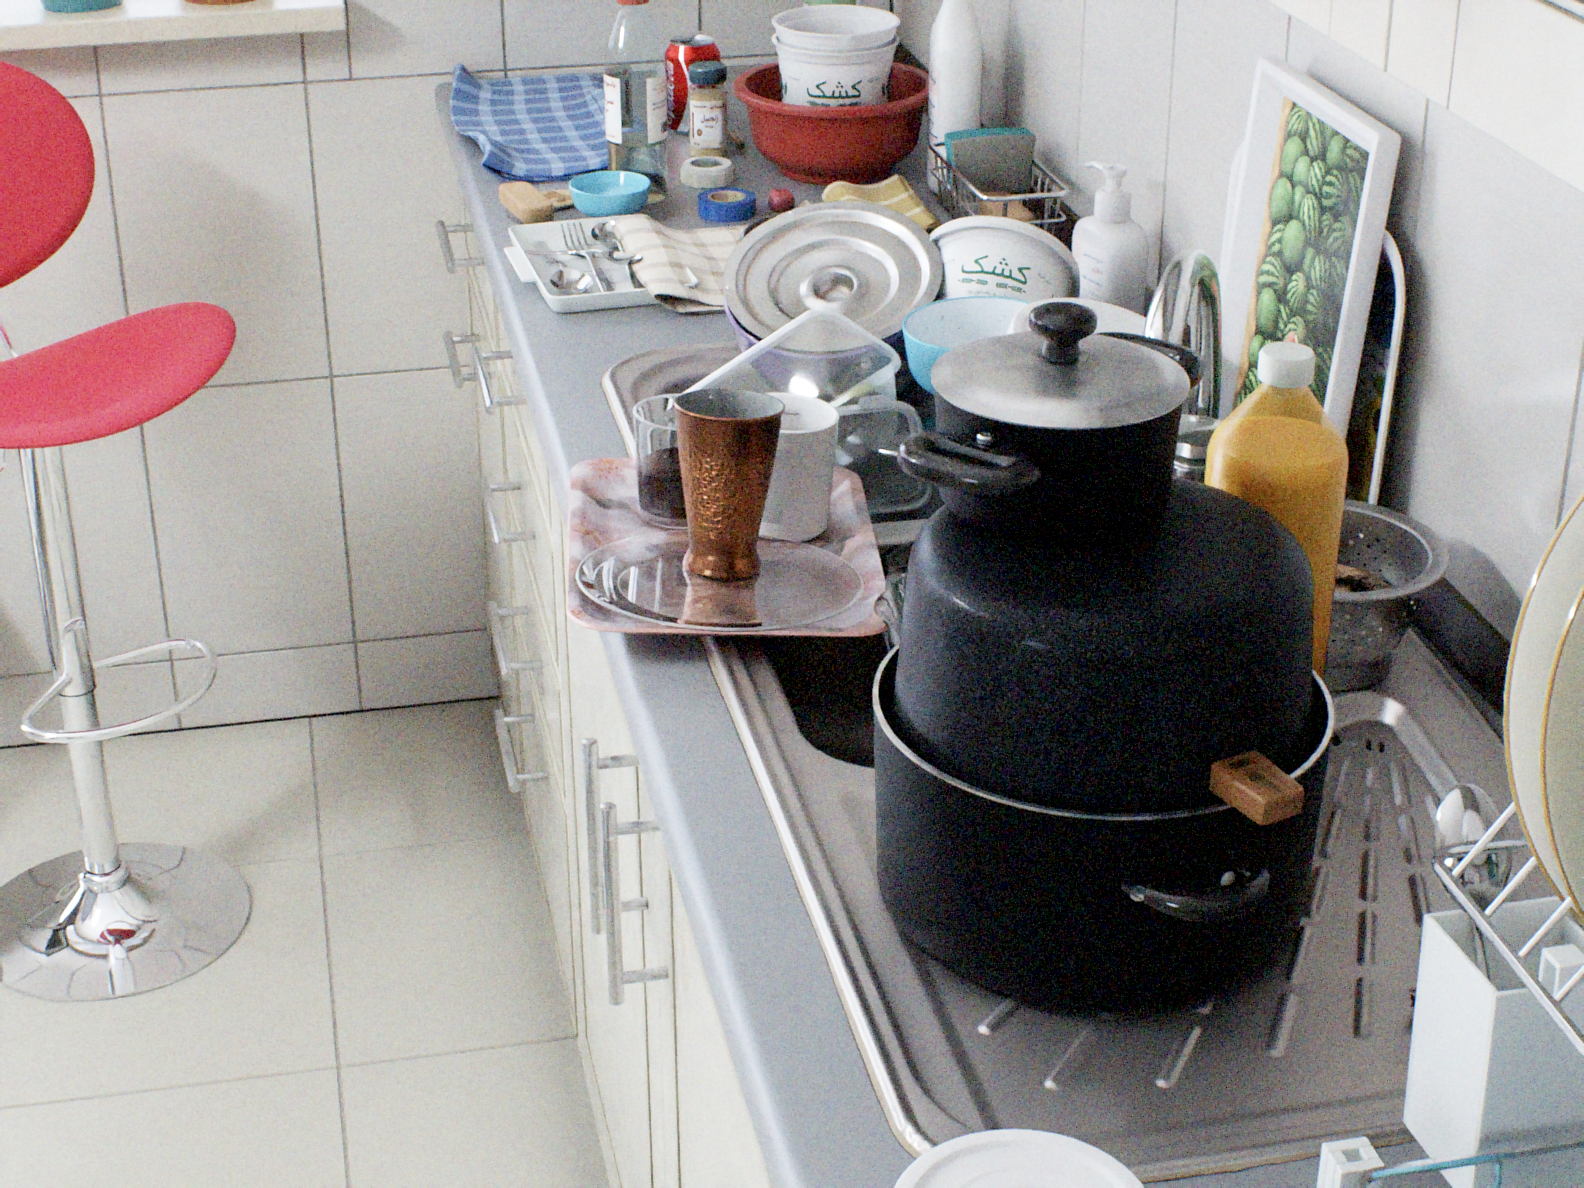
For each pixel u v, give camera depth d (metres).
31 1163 2.624
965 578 1.337
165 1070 2.770
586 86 3.095
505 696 3.207
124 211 3.124
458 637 3.490
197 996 2.896
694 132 2.815
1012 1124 1.294
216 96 3.085
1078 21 2.482
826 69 2.683
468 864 3.152
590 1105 2.717
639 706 1.690
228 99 3.090
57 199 2.816
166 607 3.376
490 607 2.719
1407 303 1.806
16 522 3.275
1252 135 1.963
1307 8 1.132
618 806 2.016
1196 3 2.161
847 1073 1.325
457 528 3.416
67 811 3.266
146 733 3.572
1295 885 1.397
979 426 1.351
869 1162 1.259
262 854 3.173
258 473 3.318
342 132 3.139
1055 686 1.301
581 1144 2.657
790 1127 1.284
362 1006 2.880
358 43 3.094
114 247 3.141
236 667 3.437
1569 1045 1.128
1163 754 1.310
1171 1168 1.249
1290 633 1.330
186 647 2.937
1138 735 1.304
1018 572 1.341
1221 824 1.323
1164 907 1.289
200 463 3.294
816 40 2.669
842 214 2.253
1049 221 2.483
